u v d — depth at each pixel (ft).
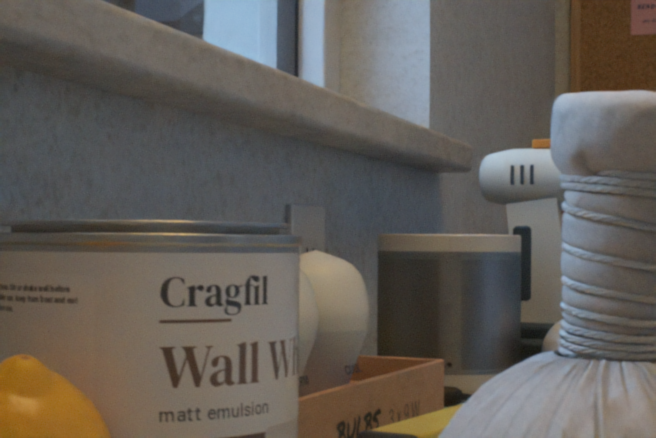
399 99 3.996
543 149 3.142
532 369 1.081
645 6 6.555
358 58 4.047
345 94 4.060
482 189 3.185
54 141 1.772
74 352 1.182
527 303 3.124
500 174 3.140
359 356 2.392
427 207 3.943
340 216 3.067
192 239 1.189
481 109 4.788
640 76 6.560
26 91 1.702
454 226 4.327
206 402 1.197
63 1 1.550
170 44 1.845
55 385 1.050
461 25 4.431
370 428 1.964
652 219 1.050
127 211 1.987
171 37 1.848
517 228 3.137
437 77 4.073
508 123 5.366
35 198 1.724
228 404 1.210
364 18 4.042
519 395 1.052
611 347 1.058
